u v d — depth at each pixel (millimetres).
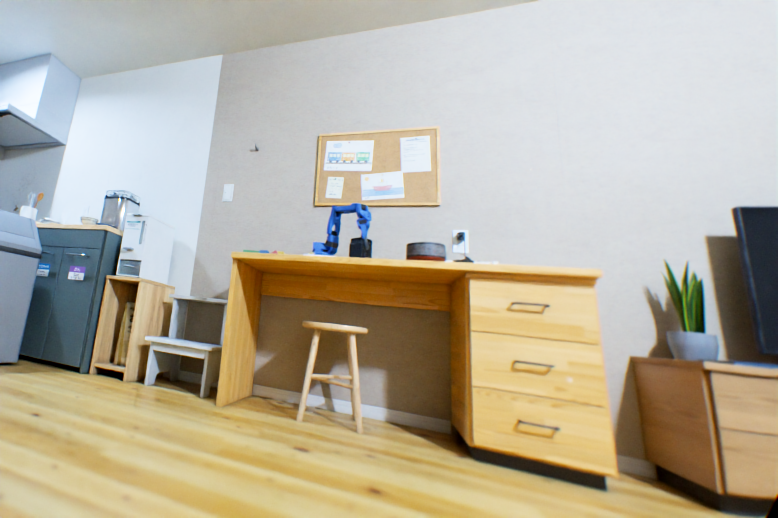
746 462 1196
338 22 2486
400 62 2380
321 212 2330
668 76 1853
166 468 1007
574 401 1342
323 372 2096
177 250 2646
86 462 980
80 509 755
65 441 1106
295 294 2233
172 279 2603
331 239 1867
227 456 1154
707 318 1597
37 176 3377
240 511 828
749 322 1550
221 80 2876
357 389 1684
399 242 2118
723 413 1242
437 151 2146
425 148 2179
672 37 1888
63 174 3262
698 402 1306
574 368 1363
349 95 2454
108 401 1632
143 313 2246
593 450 1295
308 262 1803
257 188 2534
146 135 3018
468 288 1563
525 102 2055
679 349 1511
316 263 1803
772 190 1621
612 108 1903
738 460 1204
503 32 2191
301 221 2363
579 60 2010
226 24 2628
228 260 2482
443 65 2273
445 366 1889
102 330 2275
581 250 1804
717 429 1245
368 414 1958
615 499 1229
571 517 1038
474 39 2243
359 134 2349
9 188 3481
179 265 2610
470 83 2188
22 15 2784
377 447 1443
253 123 2673
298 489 978
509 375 1426
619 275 1731
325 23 2508
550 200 1900
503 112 2083
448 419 1830
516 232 1920
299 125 2535
